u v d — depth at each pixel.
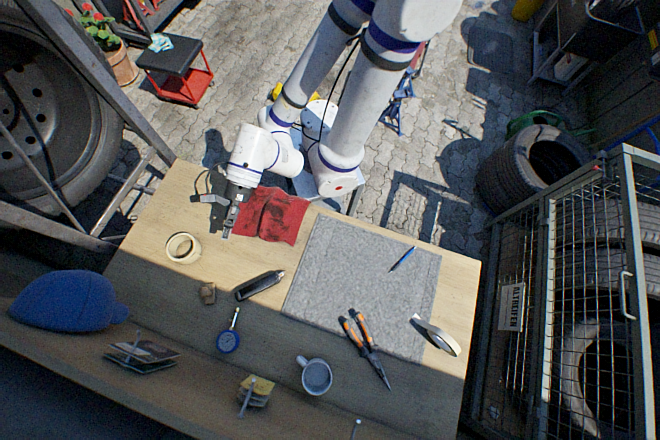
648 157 1.003
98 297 0.573
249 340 0.817
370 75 0.598
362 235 0.954
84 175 0.799
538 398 1.027
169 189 0.991
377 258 0.925
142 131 0.881
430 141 2.172
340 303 0.866
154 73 2.322
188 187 0.998
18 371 0.478
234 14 2.661
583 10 1.895
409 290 0.890
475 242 1.867
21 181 0.696
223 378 0.641
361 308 0.863
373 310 0.862
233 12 2.669
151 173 1.957
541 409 1.002
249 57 2.437
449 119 2.268
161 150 0.991
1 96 0.651
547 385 1.034
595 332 1.165
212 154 2.037
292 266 0.907
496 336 1.422
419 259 0.931
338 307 0.861
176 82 2.178
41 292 0.512
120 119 0.848
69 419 0.413
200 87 2.168
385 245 0.944
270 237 0.937
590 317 1.206
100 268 1.689
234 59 2.420
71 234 0.755
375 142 2.144
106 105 0.795
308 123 0.995
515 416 1.355
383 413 0.762
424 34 0.495
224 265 0.898
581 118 2.356
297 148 1.288
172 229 0.935
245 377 0.716
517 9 2.777
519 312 1.289
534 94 2.435
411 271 0.914
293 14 2.696
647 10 2.036
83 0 1.945
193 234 0.932
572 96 2.455
